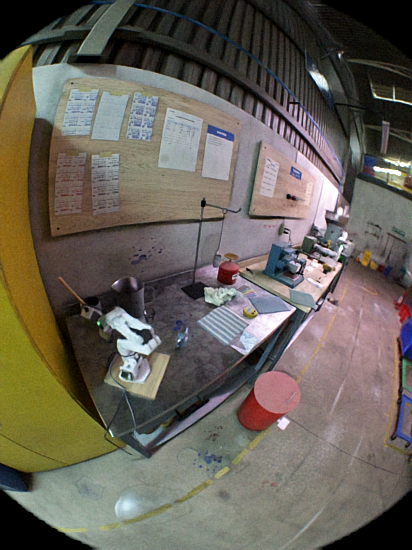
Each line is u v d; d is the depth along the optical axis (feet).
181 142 2.323
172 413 1.713
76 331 2.056
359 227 18.919
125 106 1.518
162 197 2.601
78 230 1.959
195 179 2.832
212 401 3.384
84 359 1.729
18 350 0.719
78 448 1.447
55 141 1.219
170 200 2.719
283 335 5.482
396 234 14.956
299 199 5.429
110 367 1.575
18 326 0.701
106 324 1.543
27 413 0.793
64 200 1.660
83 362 1.689
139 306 2.471
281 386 3.111
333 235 7.130
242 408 3.480
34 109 0.692
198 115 2.225
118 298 2.335
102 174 1.846
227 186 3.377
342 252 9.148
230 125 2.688
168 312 2.774
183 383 1.763
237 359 2.148
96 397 1.374
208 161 2.810
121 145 1.811
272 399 2.853
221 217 3.656
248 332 2.606
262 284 4.358
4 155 0.442
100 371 1.660
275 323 2.845
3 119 0.241
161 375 1.752
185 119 2.140
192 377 1.848
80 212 1.876
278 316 3.018
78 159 1.539
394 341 6.056
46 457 0.988
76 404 1.225
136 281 2.627
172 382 1.752
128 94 1.433
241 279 4.040
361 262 18.505
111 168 1.885
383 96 6.311
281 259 4.669
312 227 8.319
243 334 2.494
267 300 3.403
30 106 0.548
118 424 1.196
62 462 1.268
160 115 1.887
